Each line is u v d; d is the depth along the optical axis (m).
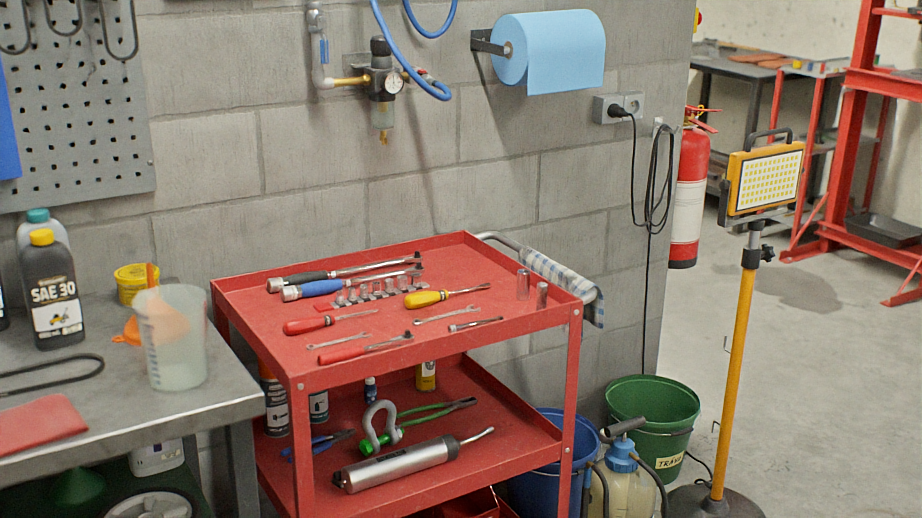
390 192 2.169
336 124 2.036
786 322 3.709
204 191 1.932
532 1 2.193
